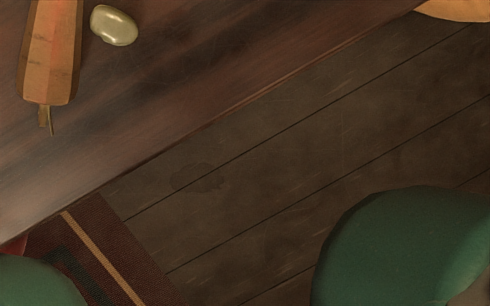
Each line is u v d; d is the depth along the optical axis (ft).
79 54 1.477
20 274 0.259
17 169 1.626
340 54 4.160
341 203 4.529
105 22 1.472
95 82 1.557
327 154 4.397
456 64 4.211
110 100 1.574
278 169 4.421
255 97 1.591
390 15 1.528
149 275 4.649
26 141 1.601
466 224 0.236
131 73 1.553
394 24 4.103
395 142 4.387
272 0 1.506
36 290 0.256
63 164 1.627
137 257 4.595
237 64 1.556
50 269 0.273
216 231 4.565
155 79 1.561
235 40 1.536
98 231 4.513
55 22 1.411
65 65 1.446
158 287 4.686
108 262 4.600
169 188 4.437
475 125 4.366
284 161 4.402
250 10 1.512
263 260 4.661
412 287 0.236
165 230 4.546
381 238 0.255
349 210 0.278
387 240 0.252
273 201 4.502
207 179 4.425
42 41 1.423
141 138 1.611
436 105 4.305
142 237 4.558
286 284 4.739
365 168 4.444
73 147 1.612
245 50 1.545
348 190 4.497
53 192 1.652
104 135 1.605
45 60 1.431
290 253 4.650
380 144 4.387
